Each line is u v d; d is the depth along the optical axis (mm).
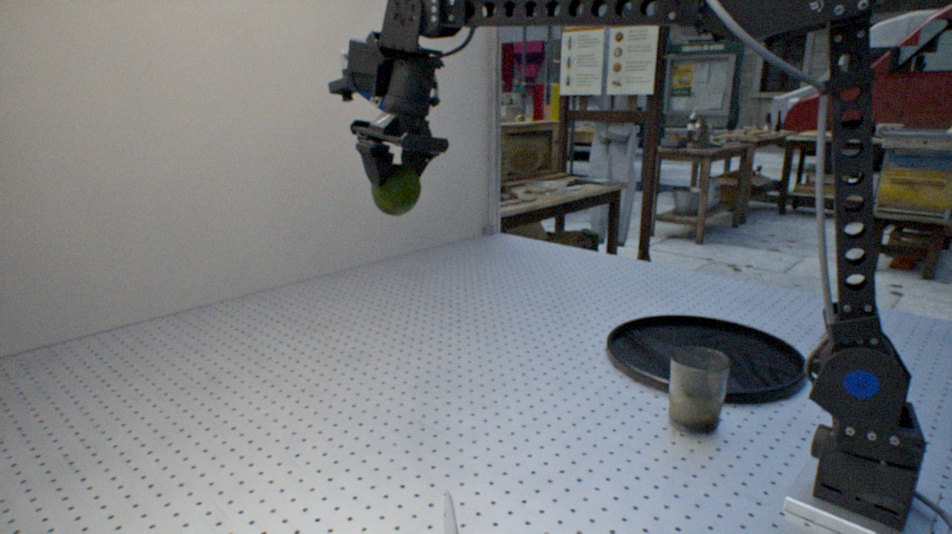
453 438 805
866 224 582
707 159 4793
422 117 797
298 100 1391
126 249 1179
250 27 1276
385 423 845
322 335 1152
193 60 1204
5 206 1026
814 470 705
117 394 930
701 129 4861
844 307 607
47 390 944
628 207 3768
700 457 760
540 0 674
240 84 1284
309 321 1224
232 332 1169
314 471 736
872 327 584
